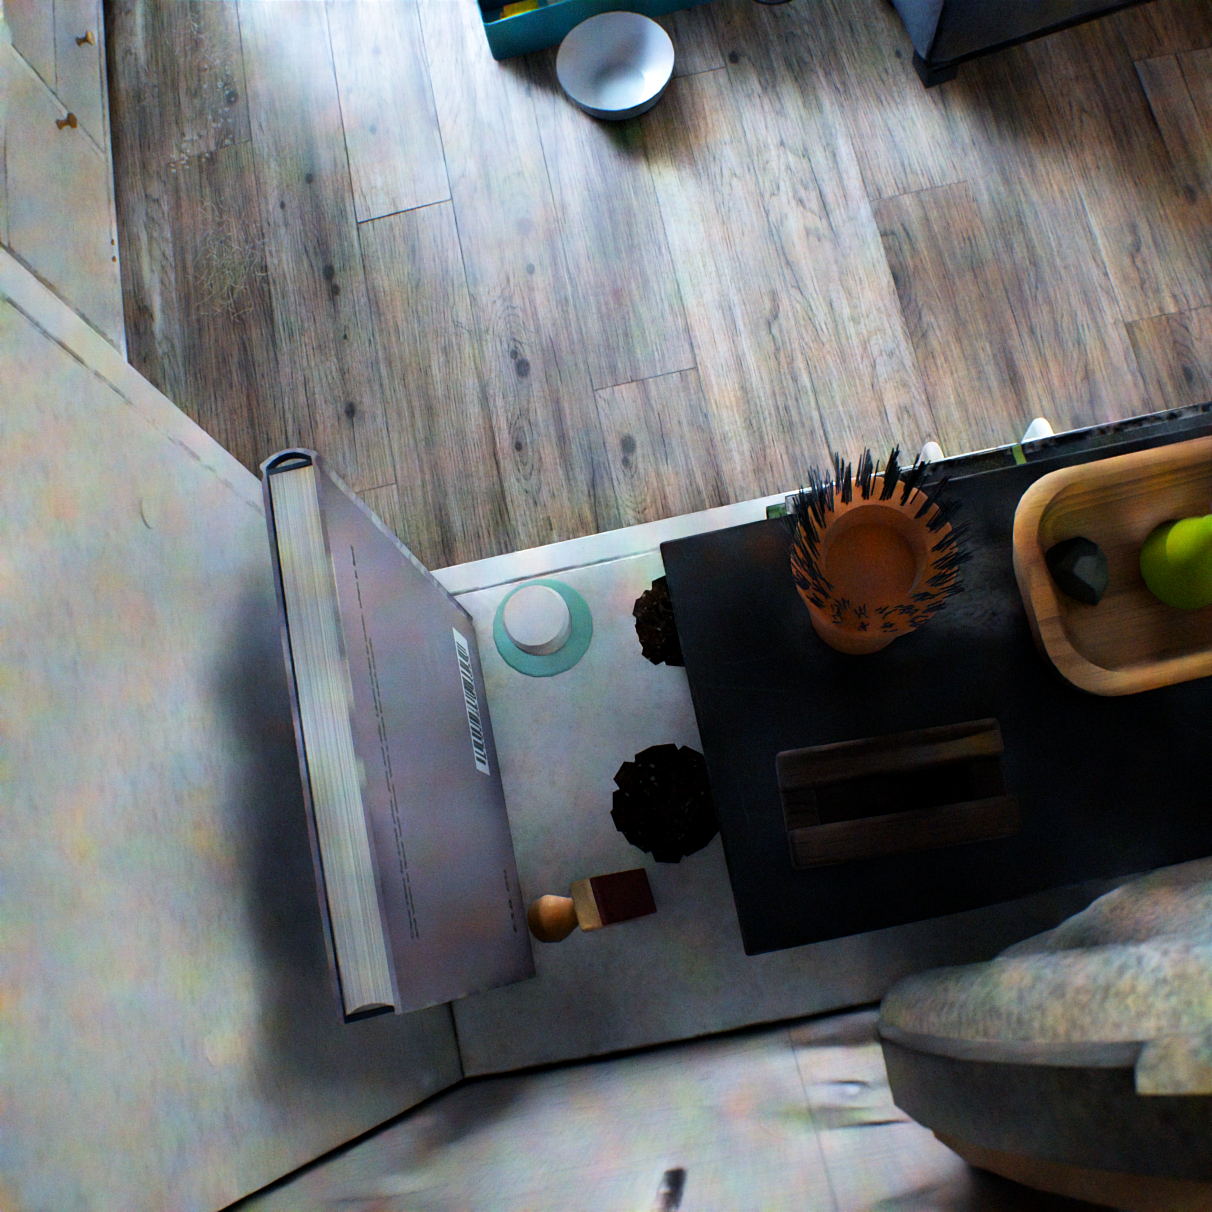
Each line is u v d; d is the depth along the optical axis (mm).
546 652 666
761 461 1889
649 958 726
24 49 1855
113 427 446
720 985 718
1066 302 1884
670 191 2005
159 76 2184
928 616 482
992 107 1969
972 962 703
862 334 1913
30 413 385
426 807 558
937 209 1942
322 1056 517
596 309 1976
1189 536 525
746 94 2027
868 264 1936
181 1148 378
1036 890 569
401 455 1963
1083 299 1882
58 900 342
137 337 2071
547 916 712
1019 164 1942
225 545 537
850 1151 324
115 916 372
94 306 1954
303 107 2129
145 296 2086
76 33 2074
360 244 2056
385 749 511
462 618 746
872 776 567
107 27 2226
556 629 656
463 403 1969
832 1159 319
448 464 1950
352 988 458
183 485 503
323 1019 529
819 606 483
